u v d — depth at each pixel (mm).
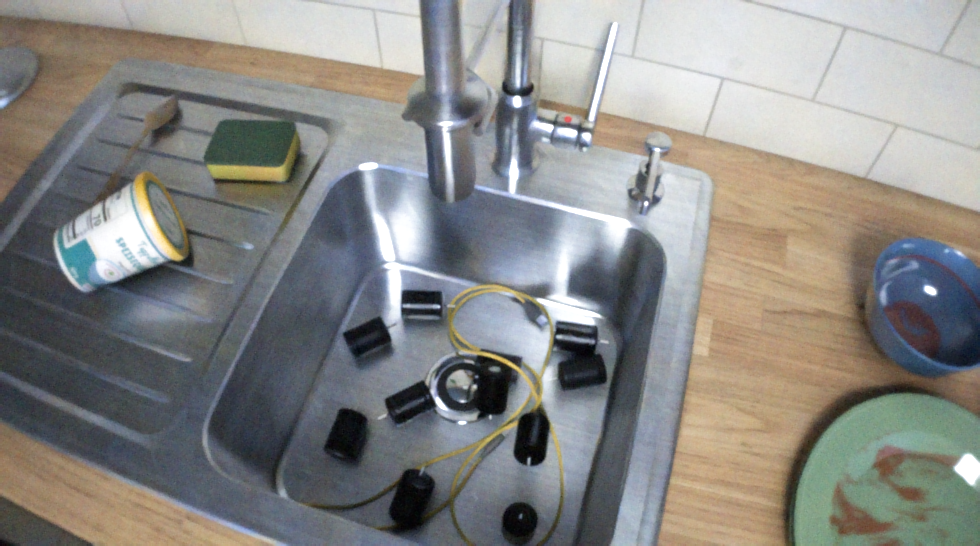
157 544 508
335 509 695
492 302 838
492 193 716
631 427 583
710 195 711
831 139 707
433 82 397
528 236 754
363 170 736
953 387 589
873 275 578
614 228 703
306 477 713
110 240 593
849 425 543
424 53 384
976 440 532
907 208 712
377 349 801
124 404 581
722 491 541
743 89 693
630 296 762
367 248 829
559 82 764
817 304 642
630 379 674
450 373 785
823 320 632
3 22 917
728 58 667
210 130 770
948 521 506
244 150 708
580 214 702
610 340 810
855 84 639
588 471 721
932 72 595
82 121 778
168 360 607
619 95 754
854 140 697
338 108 782
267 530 516
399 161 735
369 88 804
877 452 539
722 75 687
